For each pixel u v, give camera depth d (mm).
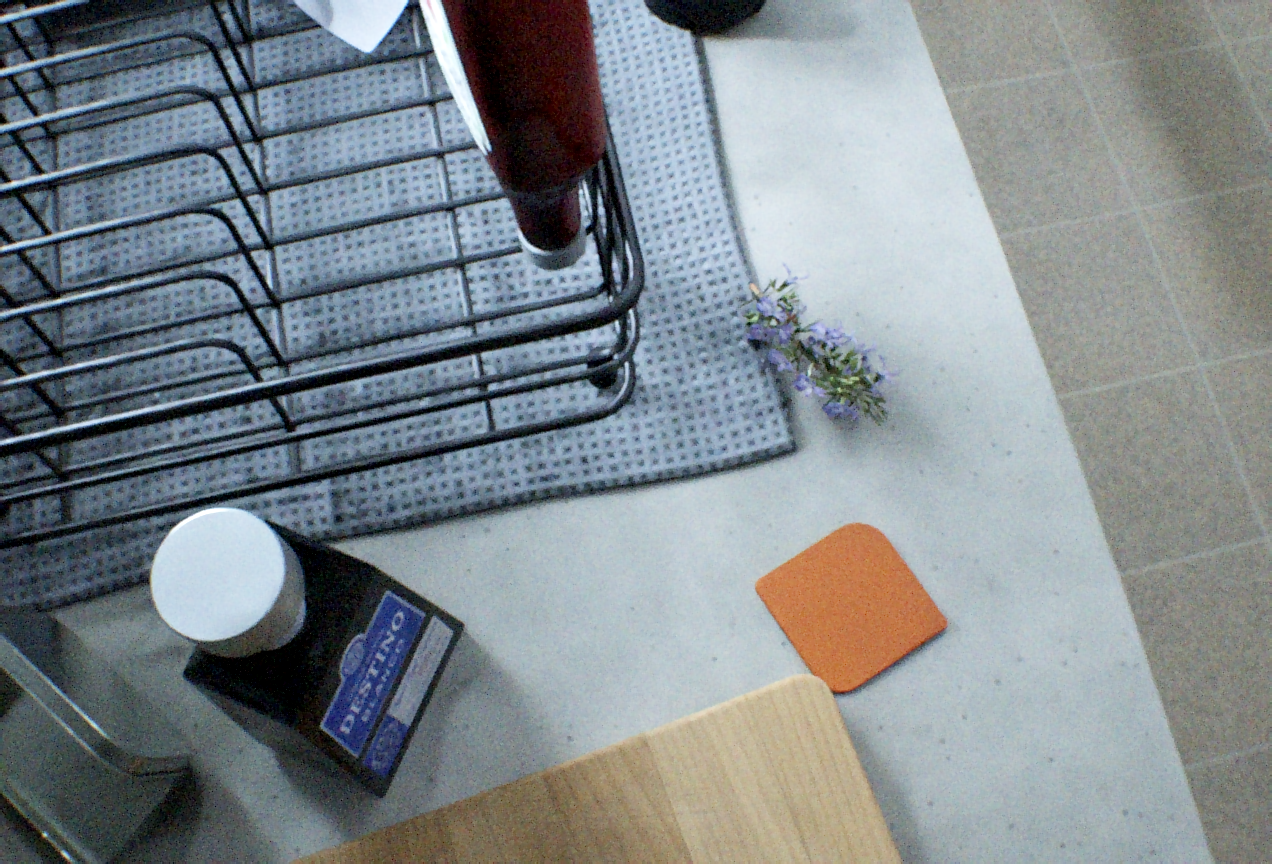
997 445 559
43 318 591
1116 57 1723
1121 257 1611
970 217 600
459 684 527
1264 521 1482
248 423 569
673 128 618
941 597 535
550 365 550
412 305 588
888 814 504
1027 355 574
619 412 566
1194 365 1556
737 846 480
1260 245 1614
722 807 486
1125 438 1523
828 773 489
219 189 613
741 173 611
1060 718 516
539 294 588
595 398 569
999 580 537
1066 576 537
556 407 568
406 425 567
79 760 518
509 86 395
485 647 532
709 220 599
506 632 534
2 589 542
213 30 649
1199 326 1574
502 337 443
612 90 628
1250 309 1581
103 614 540
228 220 508
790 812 484
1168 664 1425
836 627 529
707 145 614
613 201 463
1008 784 507
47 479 538
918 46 636
